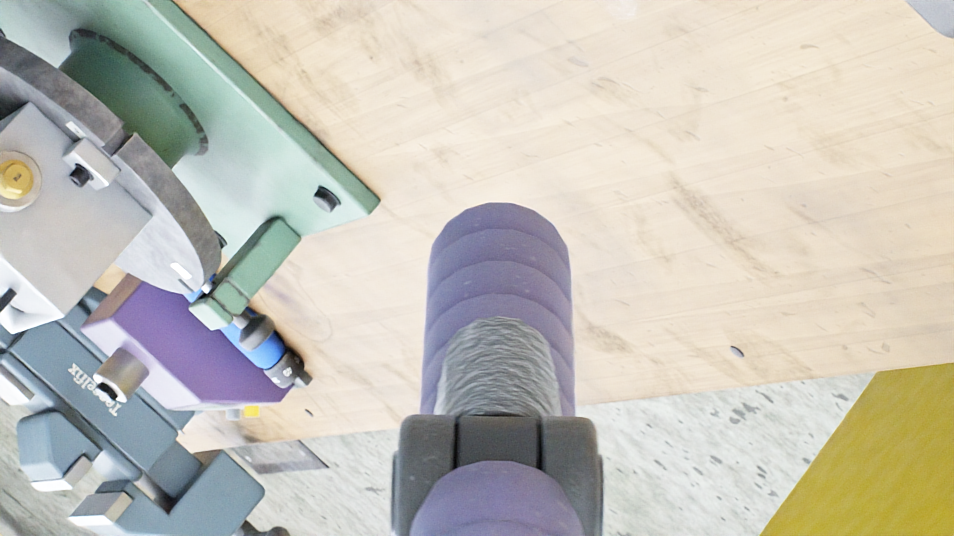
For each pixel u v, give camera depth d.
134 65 1.814
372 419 2.182
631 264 1.582
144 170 1.742
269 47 1.684
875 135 1.269
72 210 1.765
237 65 1.738
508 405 0.226
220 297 1.855
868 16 1.189
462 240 0.258
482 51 1.482
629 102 1.413
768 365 1.568
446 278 0.255
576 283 1.662
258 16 1.655
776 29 1.251
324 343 2.103
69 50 1.892
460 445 0.217
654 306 1.610
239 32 1.697
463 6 1.452
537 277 0.252
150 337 2.164
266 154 1.796
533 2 1.394
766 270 1.467
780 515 2.044
